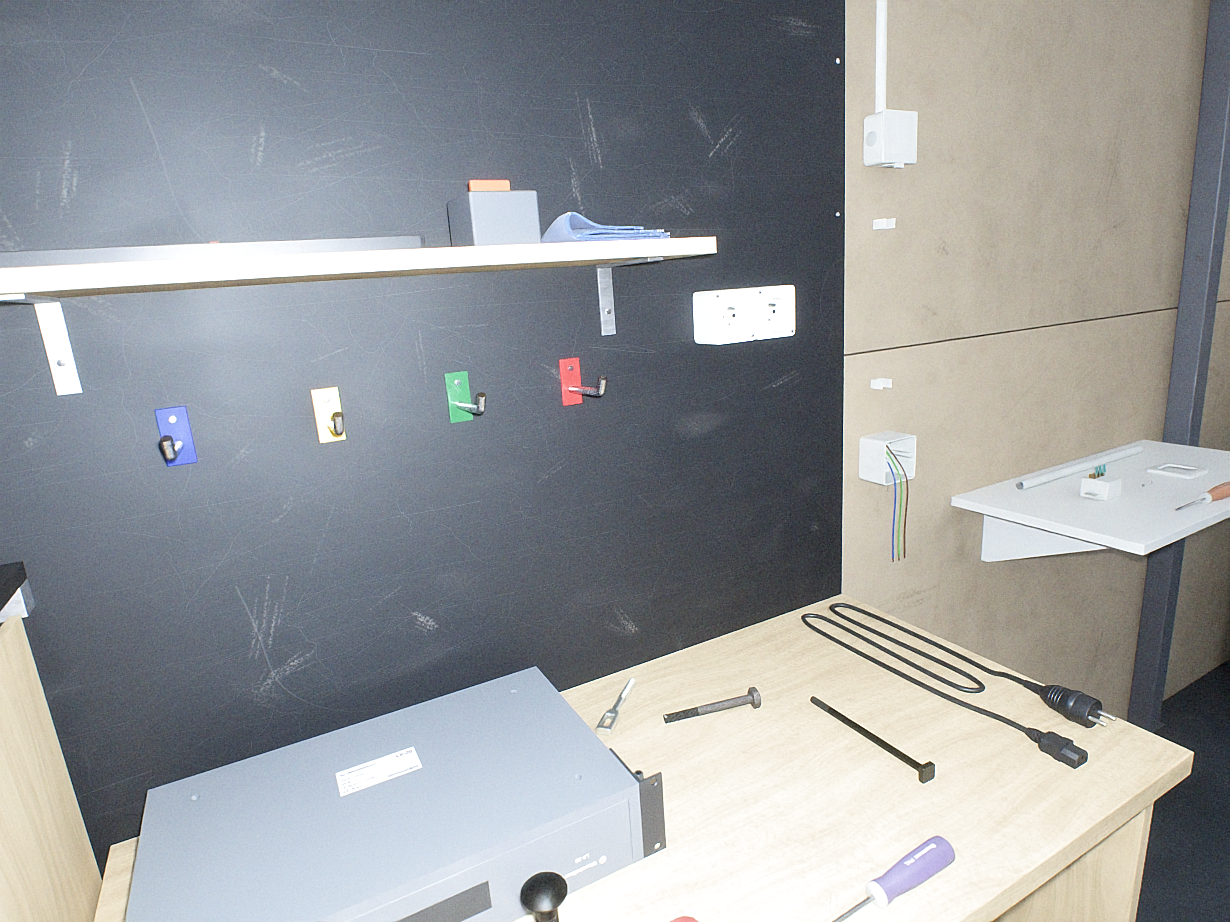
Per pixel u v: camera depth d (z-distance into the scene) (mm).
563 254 716
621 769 687
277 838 627
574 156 858
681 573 1052
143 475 707
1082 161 1453
